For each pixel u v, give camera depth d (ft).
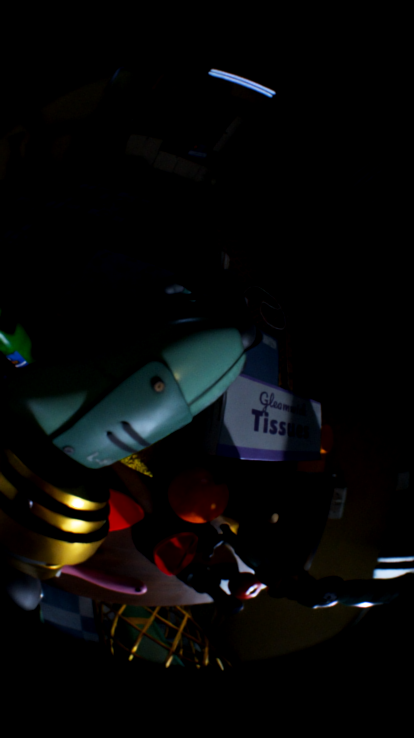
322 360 3.231
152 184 6.186
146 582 0.471
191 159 6.172
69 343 0.776
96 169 5.162
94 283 1.676
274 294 3.774
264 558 0.512
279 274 4.298
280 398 0.933
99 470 0.656
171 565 0.549
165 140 5.173
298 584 0.333
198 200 4.221
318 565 1.290
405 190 0.901
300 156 5.321
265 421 0.840
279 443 0.834
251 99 2.475
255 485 0.949
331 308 2.925
